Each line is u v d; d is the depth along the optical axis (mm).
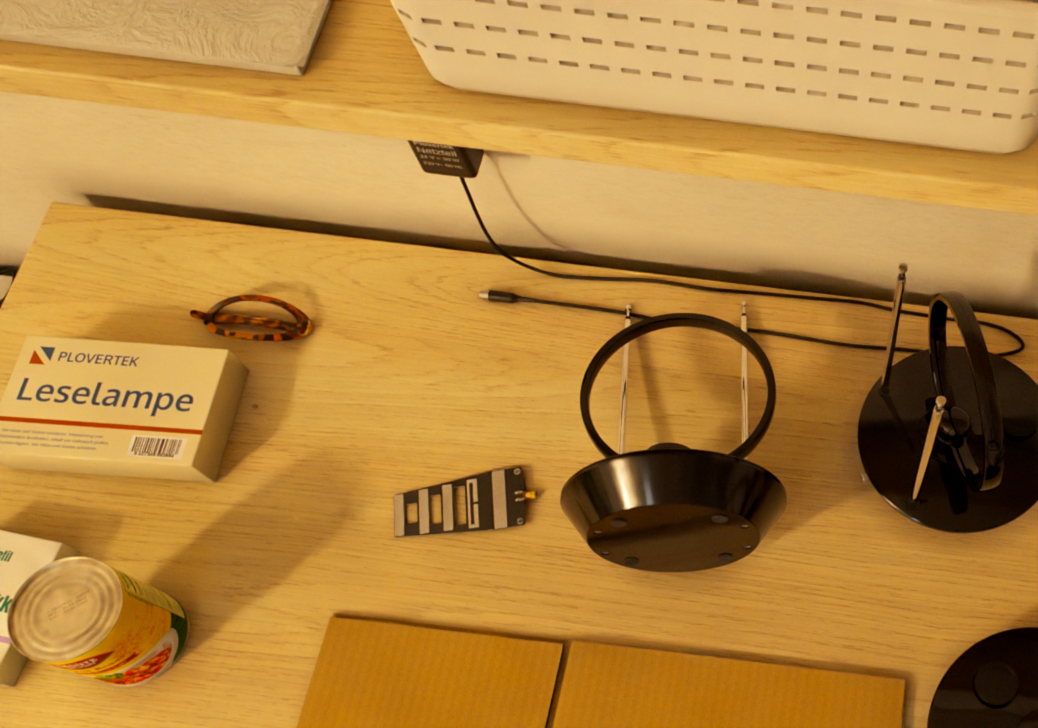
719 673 939
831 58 504
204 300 1058
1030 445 998
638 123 559
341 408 1022
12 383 972
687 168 569
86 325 1042
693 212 1028
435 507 990
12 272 1239
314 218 1111
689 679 935
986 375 835
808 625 966
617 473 847
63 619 840
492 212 1065
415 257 1087
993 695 901
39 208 1152
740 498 867
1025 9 460
